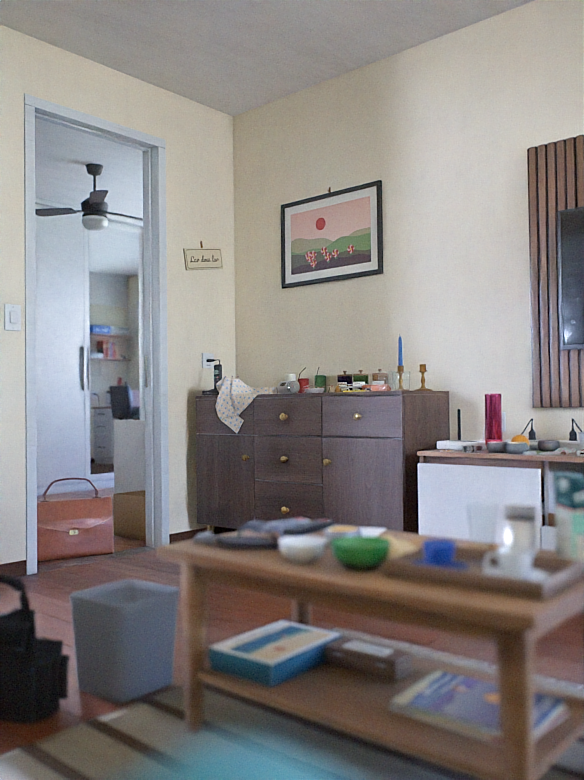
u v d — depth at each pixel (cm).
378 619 255.1
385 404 313.9
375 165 366.9
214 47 350.6
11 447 326.0
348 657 166.6
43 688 175.6
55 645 180.0
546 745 129.0
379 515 315.4
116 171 570.9
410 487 311.8
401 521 308.1
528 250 314.3
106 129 366.9
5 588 306.1
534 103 313.1
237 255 430.9
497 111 324.2
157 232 390.8
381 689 155.2
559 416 304.8
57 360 649.0
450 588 127.6
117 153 530.4
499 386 322.4
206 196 417.4
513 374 318.2
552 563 138.3
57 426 647.3
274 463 355.8
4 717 175.8
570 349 292.1
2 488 322.4
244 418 369.6
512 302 318.8
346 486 327.1
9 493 324.8
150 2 310.9
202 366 411.2
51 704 179.6
